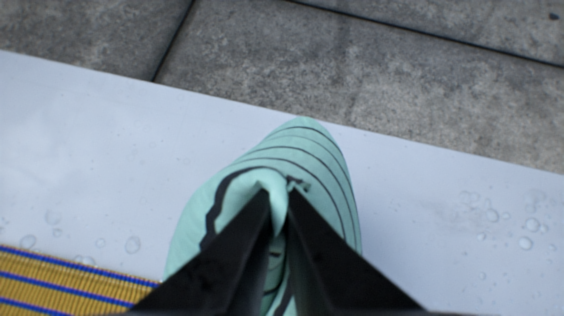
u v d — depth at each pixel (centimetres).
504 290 34.1
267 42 125.4
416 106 121.0
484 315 33.5
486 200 36.4
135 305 7.2
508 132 119.7
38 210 34.6
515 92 123.7
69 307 32.1
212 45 124.3
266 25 127.1
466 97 122.5
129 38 124.0
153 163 36.2
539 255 35.1
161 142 36.8
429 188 36.5
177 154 36.5
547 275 34.6
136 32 124.6
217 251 8.9
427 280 34.1
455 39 128.4
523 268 34.7
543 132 120.2
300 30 127.1
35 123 36.8
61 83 38.1
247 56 123.7
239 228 9.8
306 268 9.1
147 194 35.3
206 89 120.0
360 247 22.4
